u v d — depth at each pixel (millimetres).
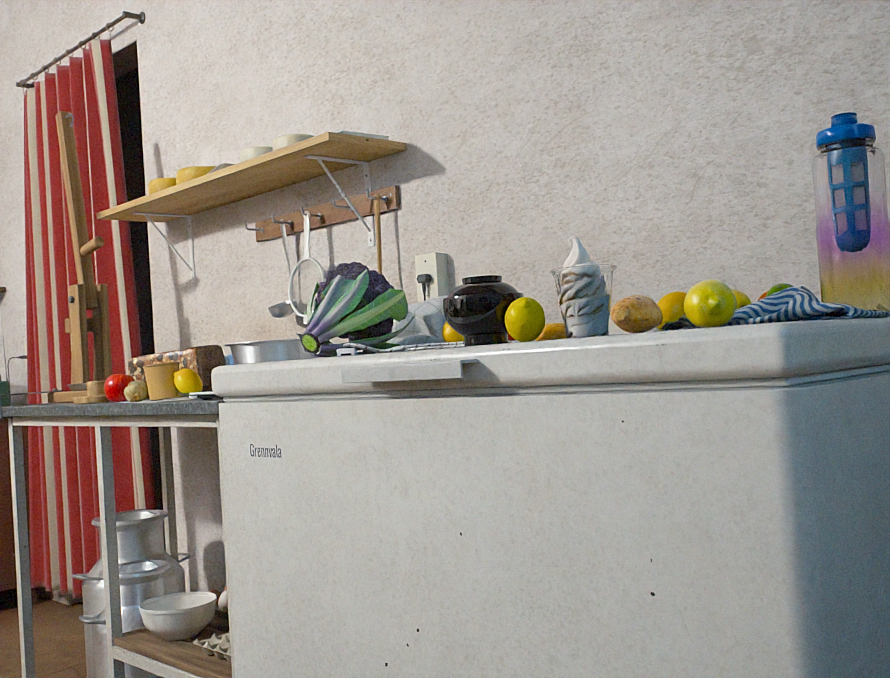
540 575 1274
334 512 1588
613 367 1173
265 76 2891
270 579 1727
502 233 2230
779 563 1034
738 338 1055
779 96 1741
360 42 2572
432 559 1423
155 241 3404
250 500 1766
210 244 3142
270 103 2877
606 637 1200
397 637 1484
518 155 2188
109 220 3549
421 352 1427
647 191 1946
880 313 1217
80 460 3674
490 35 2238
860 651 1084
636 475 1161
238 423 1787
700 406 1097
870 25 1622
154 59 3370
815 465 1037
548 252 2134
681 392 1114
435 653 1424
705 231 1855
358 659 1554
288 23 2800
